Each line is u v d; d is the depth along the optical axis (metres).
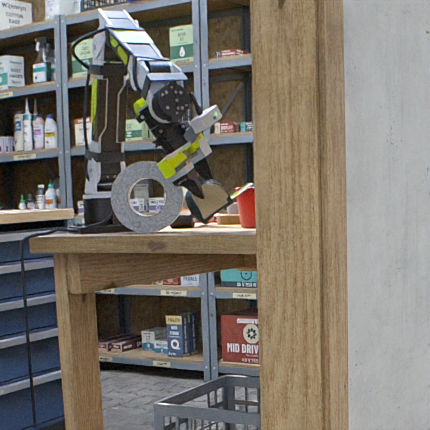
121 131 1.813
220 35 4.573
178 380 4.598
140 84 1.551
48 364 3.393
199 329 5.039
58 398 3.460
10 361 3.212
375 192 1.430
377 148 1.422
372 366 1.481
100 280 1.880
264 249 1.315
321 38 1.206
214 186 1.638
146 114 1.563
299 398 1.340
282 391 1.352
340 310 1.325
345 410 1.373
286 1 1.210
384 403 1.542
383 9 1.398
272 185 1.285
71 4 4.662
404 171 1.531
